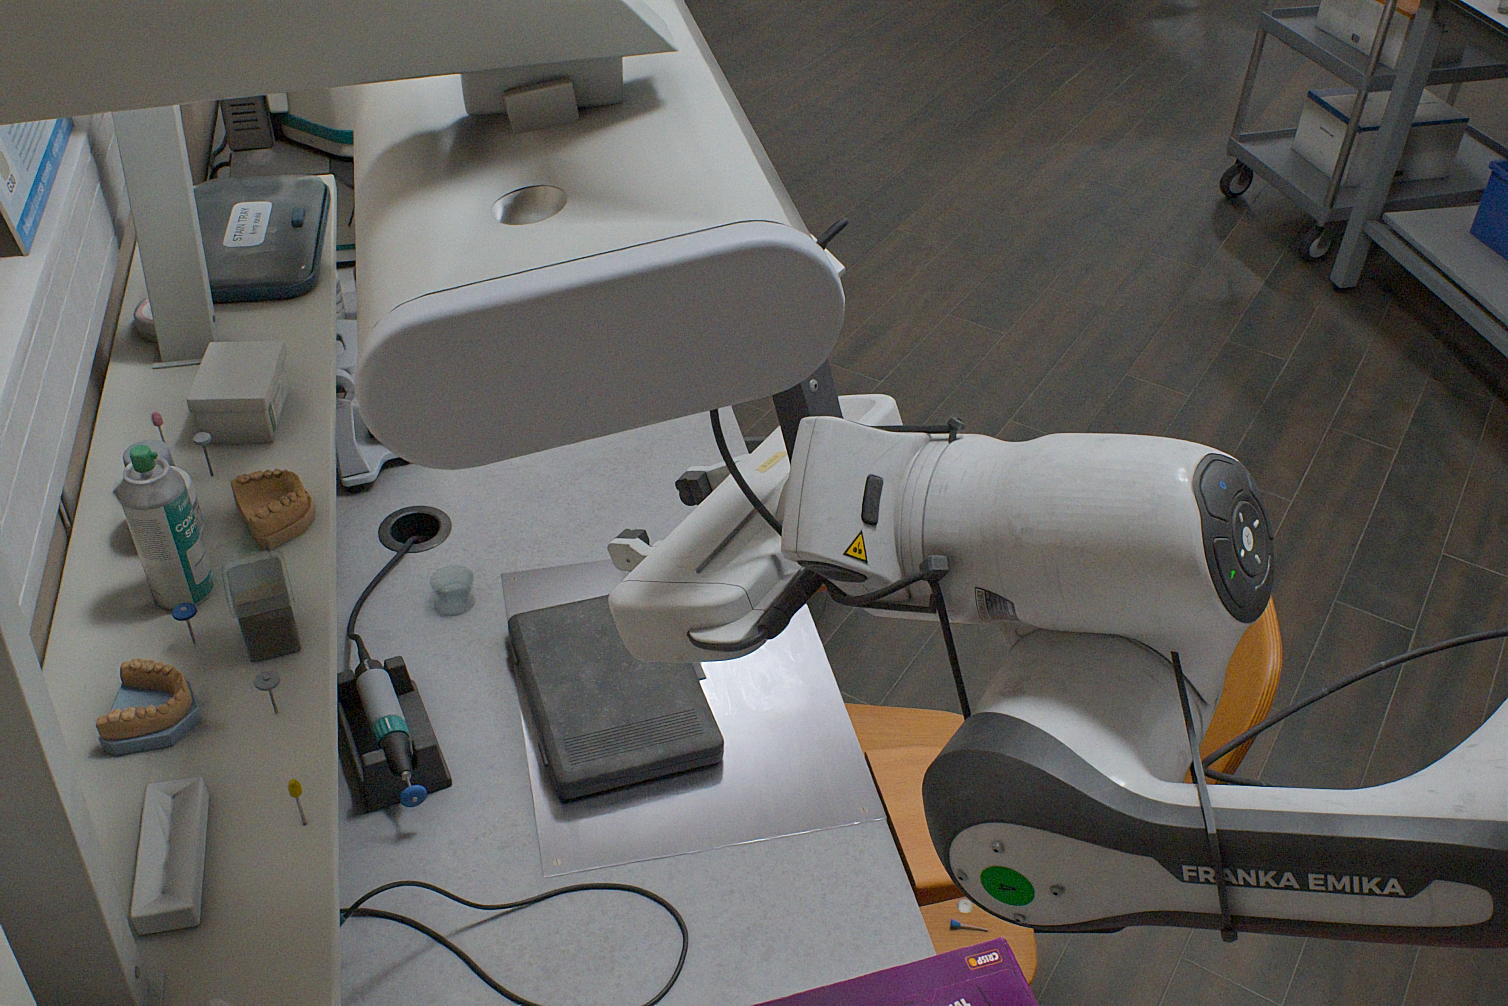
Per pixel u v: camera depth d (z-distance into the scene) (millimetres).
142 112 1118
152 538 975
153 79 443
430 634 1299
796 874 1106
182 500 976
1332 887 509
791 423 647
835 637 2469
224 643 999
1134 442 578
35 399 913
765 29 4707
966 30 4763
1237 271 3531
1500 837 482
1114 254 3576
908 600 625
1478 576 2649
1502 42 2813
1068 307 3364
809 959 1047
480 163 469
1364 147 3522
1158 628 571
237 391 1153
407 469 1488
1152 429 2986
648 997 1018
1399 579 2636
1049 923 578
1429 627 2535
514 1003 1010
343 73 456
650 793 1162
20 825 642
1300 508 2793
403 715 1161
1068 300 3389
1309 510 2789
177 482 971
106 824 873
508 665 1271
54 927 693
